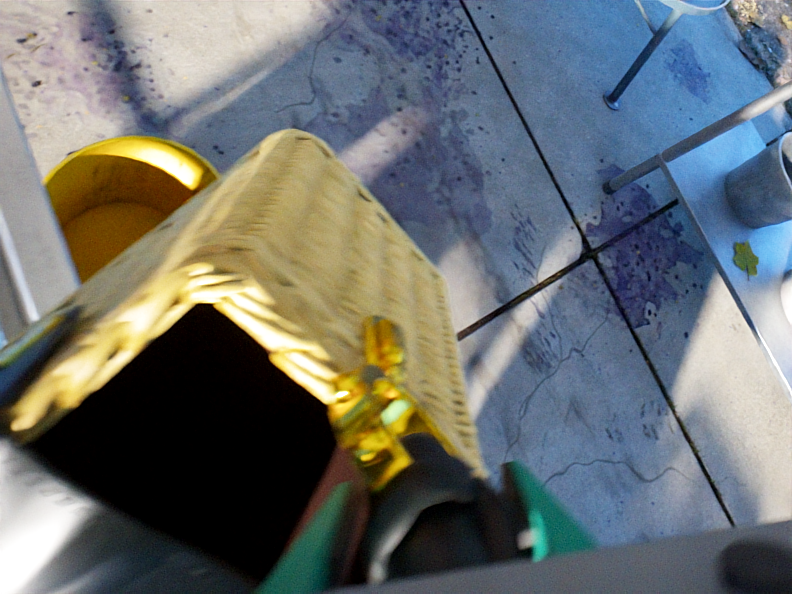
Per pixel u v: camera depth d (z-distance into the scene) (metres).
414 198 1.707
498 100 2.027
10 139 0.461
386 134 1.743
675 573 0.051
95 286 0.240
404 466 0.121
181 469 0.301
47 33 1.374
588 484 1.634
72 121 1.329
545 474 1.581
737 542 0.052
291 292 0.168
